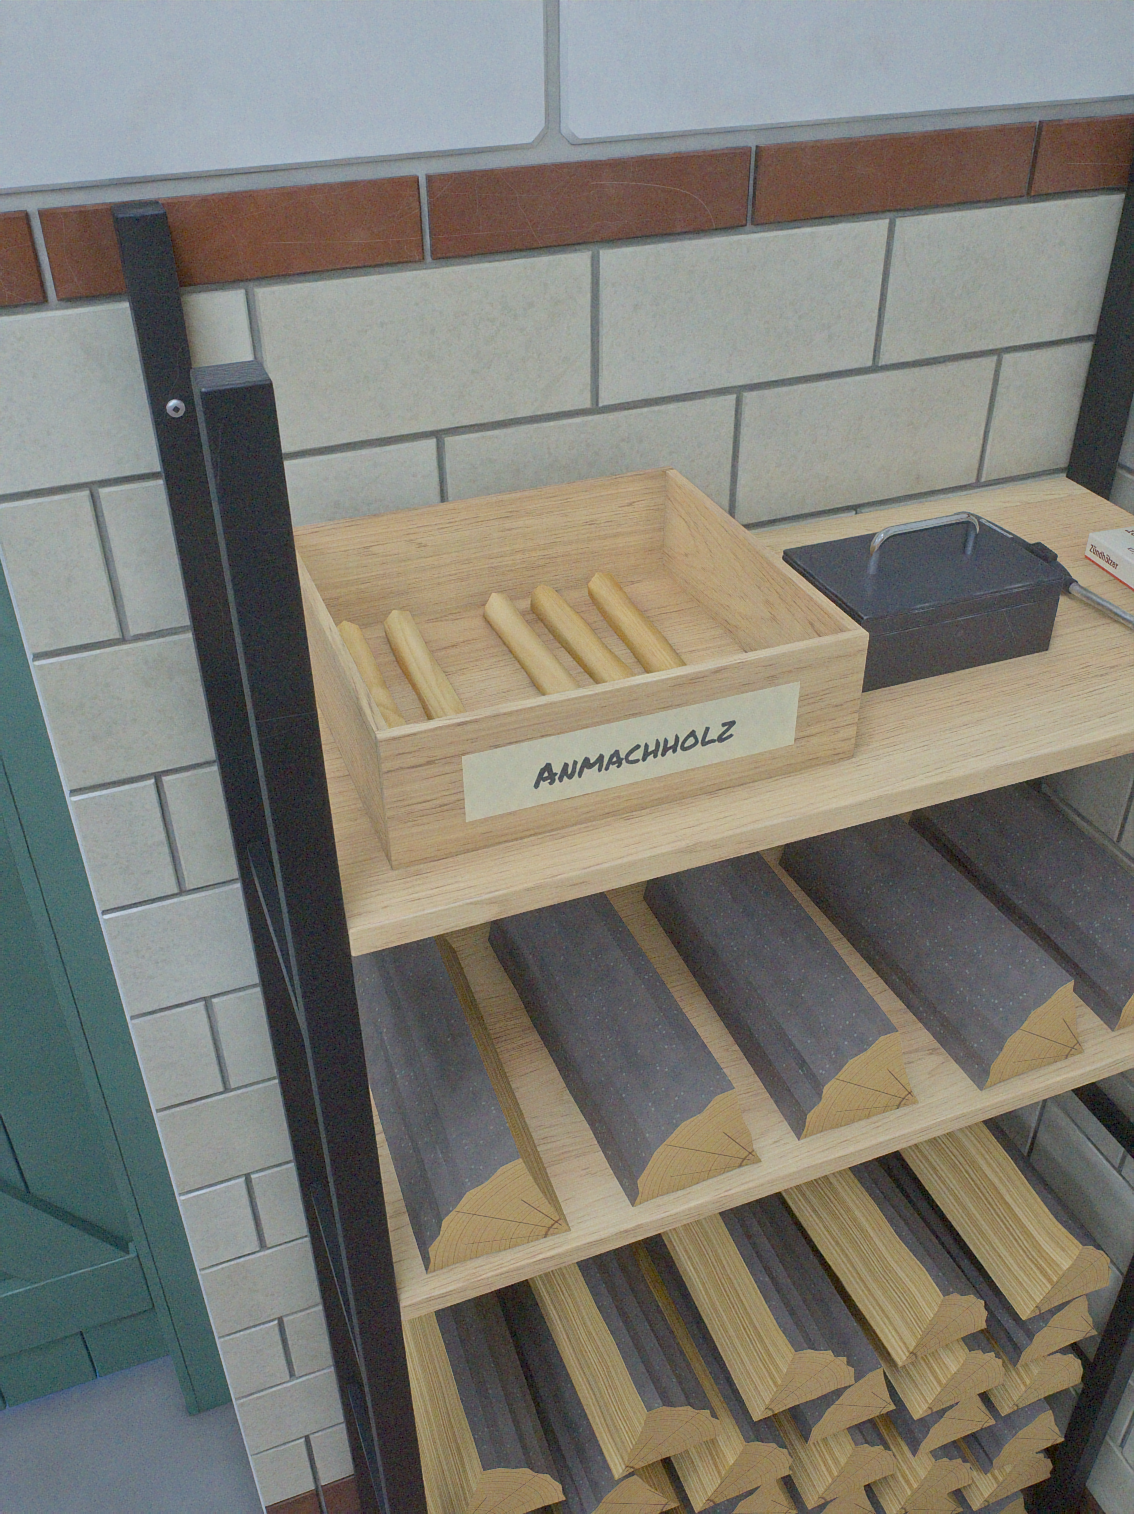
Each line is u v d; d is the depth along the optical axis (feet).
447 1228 2.993
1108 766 4.361
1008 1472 5.075
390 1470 3.341
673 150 3.078
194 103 2.655
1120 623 3.246
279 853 2.218
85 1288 5.753
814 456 3.642
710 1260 4.401
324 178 2.836
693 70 2.980
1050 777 4.654
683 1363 4.067
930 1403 4.424
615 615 3.170
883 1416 4.929
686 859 2.573
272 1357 4.871
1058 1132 5.063
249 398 1.801
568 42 2.852
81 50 2.537
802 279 3.346
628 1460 3.925
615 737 2.518
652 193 3.088
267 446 1.845
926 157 3.292
